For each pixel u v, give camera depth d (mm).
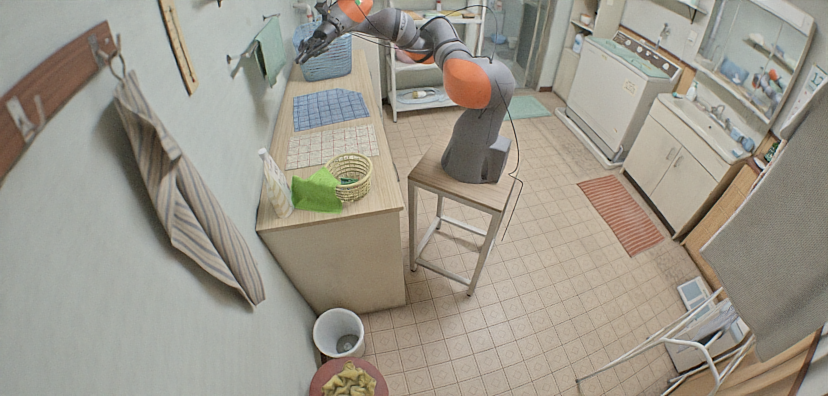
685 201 1655
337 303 1346
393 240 1076
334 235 975
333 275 1154
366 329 1438
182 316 389
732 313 615
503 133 2675
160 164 350
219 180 655
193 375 358
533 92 3307
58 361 111
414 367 1306
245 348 588
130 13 287
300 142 1153
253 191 894
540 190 2174
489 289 1617
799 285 326
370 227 991
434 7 2386
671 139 1713
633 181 2230
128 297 269
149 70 368
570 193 2159
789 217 372
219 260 504
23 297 92
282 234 908
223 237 521
